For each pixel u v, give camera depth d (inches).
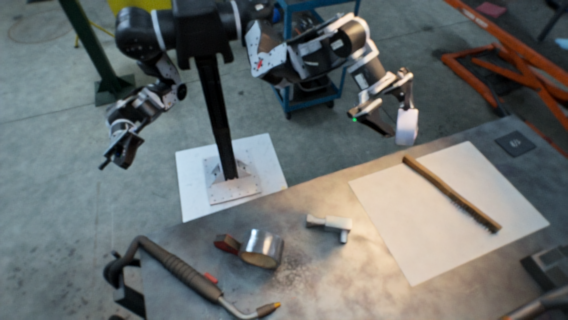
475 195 32.85
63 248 64.65
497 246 29.44
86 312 57.41
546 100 82.48
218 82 37.02
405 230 30.25
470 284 27.29
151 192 73.25
